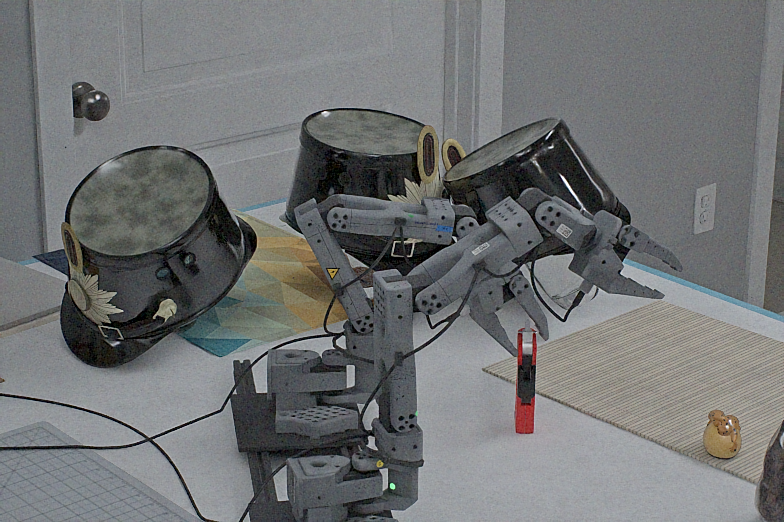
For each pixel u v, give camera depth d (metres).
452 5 3.709
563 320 1.747
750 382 2.145
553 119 2.327
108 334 2.147
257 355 2.220
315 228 1.887
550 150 2.245
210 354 2.222
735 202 4.391
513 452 1.977
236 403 2.019
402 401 1.689
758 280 4.509
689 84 4.164
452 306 2.375
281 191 3.585
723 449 1.944
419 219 1.899
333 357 1.954
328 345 2.251
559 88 3.894
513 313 2.354
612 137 4.045
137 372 2.170
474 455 1.970
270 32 3.464
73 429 2.023
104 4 3.213
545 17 3.810
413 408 1.695
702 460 1.957
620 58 3.992
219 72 3.424
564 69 3.889
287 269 2.495
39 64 3.055
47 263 2.510
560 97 3.904
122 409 2.072
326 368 1.958
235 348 2.237
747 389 2.126
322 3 3.525
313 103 3.575
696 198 4.283
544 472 1.933
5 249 3.127
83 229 2.110
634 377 2.156
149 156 2.168
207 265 2.131
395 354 1.665
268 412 1.998
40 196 3.143
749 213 4.438
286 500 1.807
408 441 1.712
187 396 2.107
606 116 4.014
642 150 4.121
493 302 1.940
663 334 2.281
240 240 2.194
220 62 3.414
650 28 4.028
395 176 2.255
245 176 3.518
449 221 1.902
